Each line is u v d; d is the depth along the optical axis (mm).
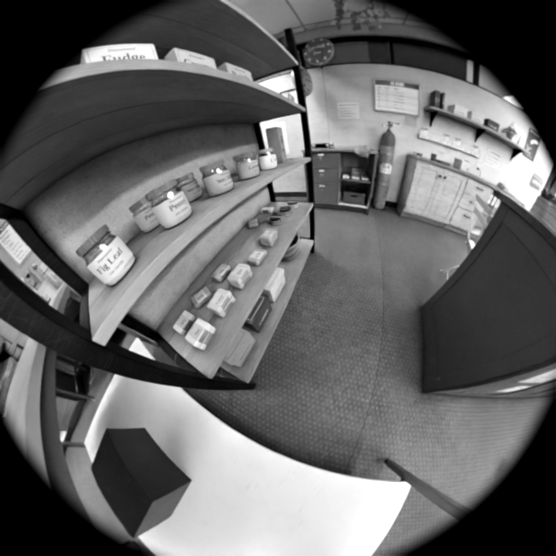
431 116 541
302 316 997
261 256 637
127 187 293
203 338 417
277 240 738
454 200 938
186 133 378
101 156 176
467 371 252
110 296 162
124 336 1144
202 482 263
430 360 528
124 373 150
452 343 405
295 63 267
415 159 956
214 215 280
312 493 218
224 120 440
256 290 552
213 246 738
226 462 342
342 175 1573
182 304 579
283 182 2383
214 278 608
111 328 137
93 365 104
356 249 1320
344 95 895
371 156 1325
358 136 1282
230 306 515
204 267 717
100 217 249
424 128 717
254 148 762
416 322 751
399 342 714
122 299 152
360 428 481
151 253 213
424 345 636
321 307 1012
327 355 794
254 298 530
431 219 1360
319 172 1563
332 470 362
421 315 766
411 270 1024
